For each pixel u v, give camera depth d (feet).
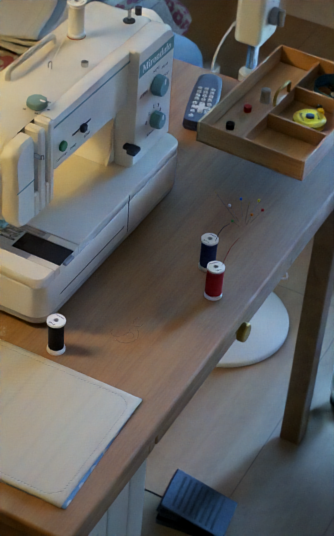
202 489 7.935
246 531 7.906
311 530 7.943
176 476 7.930
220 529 7.795
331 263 7.454
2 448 5.097
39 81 5.451
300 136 6.458
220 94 7.196
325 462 8.374
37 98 5.292
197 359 5.570
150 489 8.111
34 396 5.323
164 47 5.919
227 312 5.813
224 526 7.820
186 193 6.475
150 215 6.320
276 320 9.282
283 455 8.398
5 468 5.020
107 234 5.883
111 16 5.908
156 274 5.984
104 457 5.113
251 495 8.125
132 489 7.161
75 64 5.573
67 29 5.795
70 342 5.601
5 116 5.235
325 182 6.620
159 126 6.068
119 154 6.079
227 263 6.076
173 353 5.589
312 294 7.654
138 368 5.506
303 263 9.908
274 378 8.934
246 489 8.160
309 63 6.941
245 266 6.068
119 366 5.508
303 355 7.973
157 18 6.075
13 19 7.888
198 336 5.681
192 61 8.863
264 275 6.026
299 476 8.269
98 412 5.277
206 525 7.771
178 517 7.826
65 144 5.407
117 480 5.047
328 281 7.544
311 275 7.574
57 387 5.371
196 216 6.337
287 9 12.829
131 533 7.453
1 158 5.122
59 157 5.438
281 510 8.048
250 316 6.365
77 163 6.102
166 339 5.654
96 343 5.607
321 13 12.652
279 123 6.482
